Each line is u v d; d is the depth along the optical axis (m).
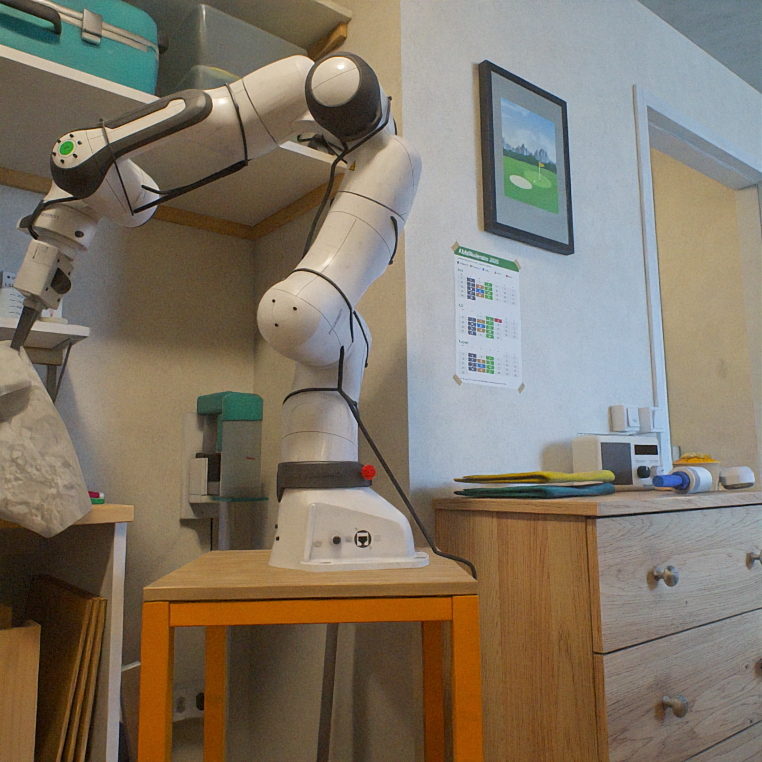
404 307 1.367
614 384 1.787
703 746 1.166
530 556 1.141
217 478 1.661
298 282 0.908
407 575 0.834
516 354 1.555
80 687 1.100
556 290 1.678
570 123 1.799
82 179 0.990
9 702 1.032
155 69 1.353
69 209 1.089
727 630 1.261
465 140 1.532
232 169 1.080
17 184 1.513
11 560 1.440
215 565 0.953
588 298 1.759
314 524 0.906
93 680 1.101
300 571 0.882
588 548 1.058
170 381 1.699
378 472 1.394
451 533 1.289
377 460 1.399
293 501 0.930
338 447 0.942
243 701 1.721
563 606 1.084
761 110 2.614
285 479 0.941
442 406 1.394
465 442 1.423
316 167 1.522
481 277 1.511
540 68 1.743
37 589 1.385
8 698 1.032
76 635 1.137
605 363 1.773
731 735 1.236
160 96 1.364
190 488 1.666
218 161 1.487
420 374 1.366
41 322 1.341
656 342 1.919
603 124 1.900
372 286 1.456
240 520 1.772
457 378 1.428
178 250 1.751
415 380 1.356
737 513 1.337
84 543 1.253
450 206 1.477
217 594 0.773
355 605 0.779
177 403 1.703
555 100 1.719
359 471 0.957
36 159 1.466
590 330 1.748
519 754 1.129
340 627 1.456
